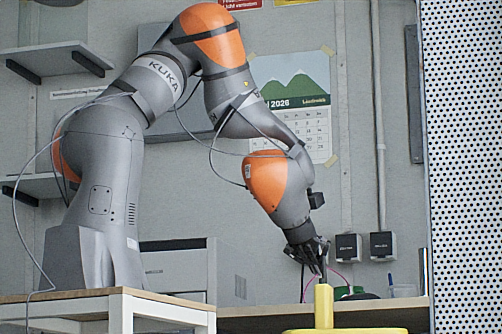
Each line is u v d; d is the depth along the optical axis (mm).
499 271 1037
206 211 4113
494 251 1042
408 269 3888
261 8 4190
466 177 1060
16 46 4435
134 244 2995
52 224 4262
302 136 4065
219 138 4148
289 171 3230
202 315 3022
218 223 4094
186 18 3249
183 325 3069
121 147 2978
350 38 4084
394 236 3887
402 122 3981
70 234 2906
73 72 4332
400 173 3952
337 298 3713
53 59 4195
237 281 3785
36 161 4325
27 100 4380
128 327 2754
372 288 3909
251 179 3227
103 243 2942
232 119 3243
